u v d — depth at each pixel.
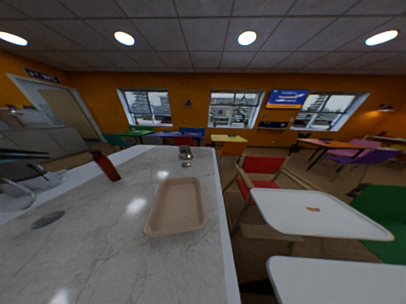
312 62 1.822
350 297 0.220
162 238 0.247
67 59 1.951
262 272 0.627
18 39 1.451
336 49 1.479
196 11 1.008
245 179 0.611
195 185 0.435
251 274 0.617
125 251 0.222
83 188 0.408
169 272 0.193
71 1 0.950
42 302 0.159
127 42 1.451
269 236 0.612
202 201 0.322
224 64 1.976
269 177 1.667
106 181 0.455
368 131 2.947
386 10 0.953
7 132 1.527
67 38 1.409
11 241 0.233
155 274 0.190
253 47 1.489
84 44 1.524
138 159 0.698
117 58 1.871
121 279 0.183
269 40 1.350
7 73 1.763
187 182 0.450
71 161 2.043
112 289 0.173
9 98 1.802
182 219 0.294
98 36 1.362
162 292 0.171
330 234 0.324
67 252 0.217
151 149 0.920
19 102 1.900
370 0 0.878
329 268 0.262
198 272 0.194
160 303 0.161
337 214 0.407
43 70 2.145
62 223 0.275
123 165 0.607
